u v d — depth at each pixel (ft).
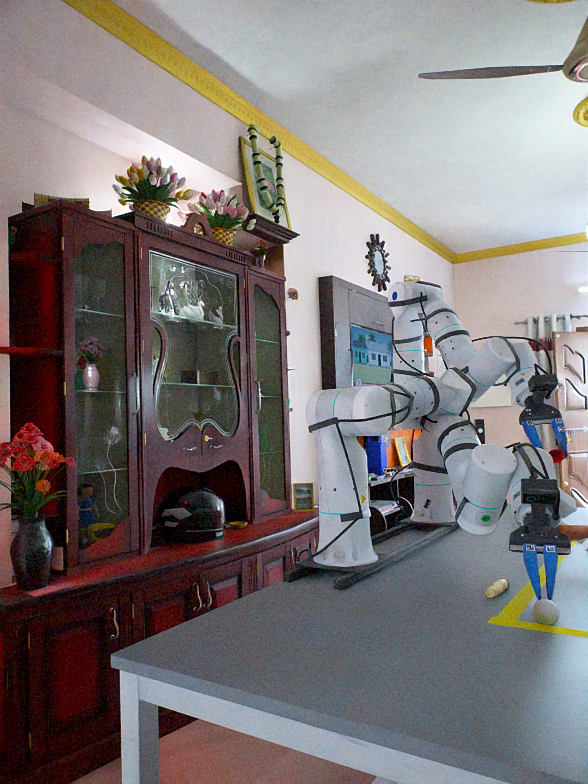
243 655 3.150
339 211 15.052
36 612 6.629
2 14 7.407
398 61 10.325
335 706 2.558
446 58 10.283
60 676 6.736
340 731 2.462
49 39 7.974
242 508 10.843
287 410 11.904
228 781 6.682
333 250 14.664
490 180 15.711
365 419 4.511
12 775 6.355
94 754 6.984
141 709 3.167
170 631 3.551
